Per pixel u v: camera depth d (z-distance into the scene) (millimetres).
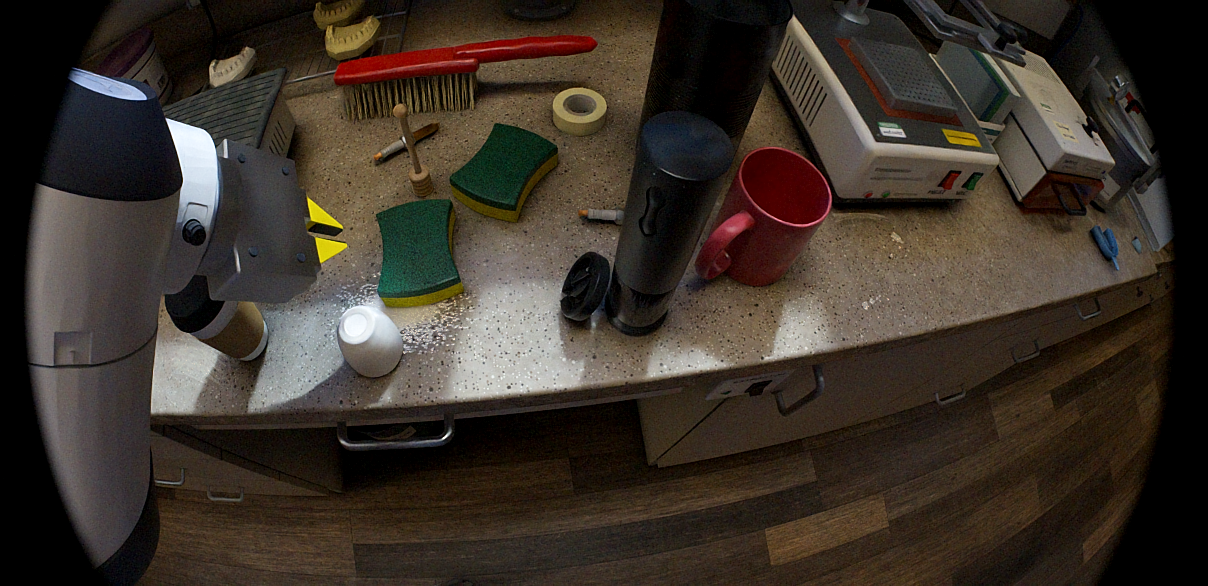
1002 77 499
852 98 442
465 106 530
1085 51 698
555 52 488
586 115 509
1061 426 1377
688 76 382
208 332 308
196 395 362
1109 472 1285
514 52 481
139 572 101
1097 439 1355
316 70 510
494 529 1161
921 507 1240
